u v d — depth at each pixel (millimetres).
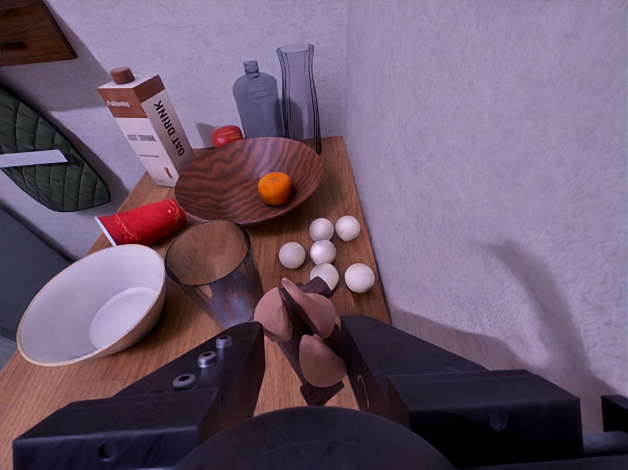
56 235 890
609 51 71
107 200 729
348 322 122
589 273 80
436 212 179
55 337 288
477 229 135
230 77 545
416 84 197
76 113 592
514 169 107
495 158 118
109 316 336
